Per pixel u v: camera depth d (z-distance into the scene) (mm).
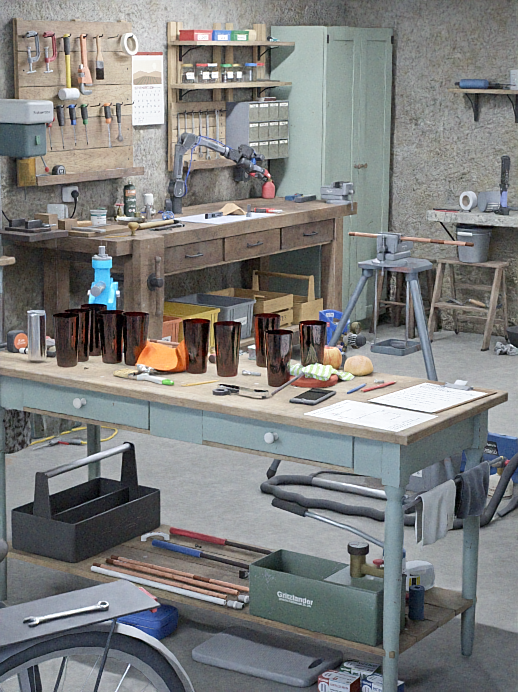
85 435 6906
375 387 4322
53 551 4709
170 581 4491
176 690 3038
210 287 8687
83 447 6701
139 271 6998
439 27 9203
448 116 9280
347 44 8881
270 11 8872
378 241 5927
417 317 5864
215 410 4158
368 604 4032
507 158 8710
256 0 8737
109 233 7141
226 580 4541
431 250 9483
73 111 7377
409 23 9319
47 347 4829
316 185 8866
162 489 6079
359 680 4173
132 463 5059
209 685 4226
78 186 7626
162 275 7135
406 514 5777
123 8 7748
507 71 9008
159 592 4451
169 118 8154
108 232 7135
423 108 9368
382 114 9323
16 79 7112
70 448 6683
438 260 9100
